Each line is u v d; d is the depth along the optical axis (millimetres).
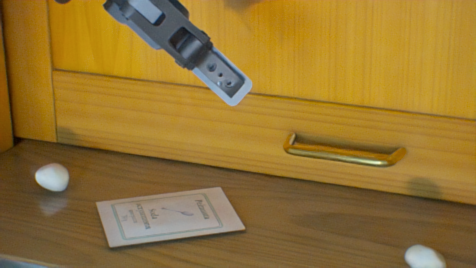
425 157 872
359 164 860
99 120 986
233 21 901
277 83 906
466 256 789
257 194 899
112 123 981
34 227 846
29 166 964
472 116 849
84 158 980
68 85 985
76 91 984
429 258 745
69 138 1007
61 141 1011
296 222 847
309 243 813
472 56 831
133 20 625
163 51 939
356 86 879
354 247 805
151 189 912
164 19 633
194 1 909
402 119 868
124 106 969
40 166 964
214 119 937
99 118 985
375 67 866
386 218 852
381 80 868
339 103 888
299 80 897
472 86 840
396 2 840
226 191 906
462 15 823
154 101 955
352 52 869
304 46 884
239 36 904
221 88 674
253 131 926
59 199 895
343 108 885
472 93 842
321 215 859
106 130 987
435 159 869
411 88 860
